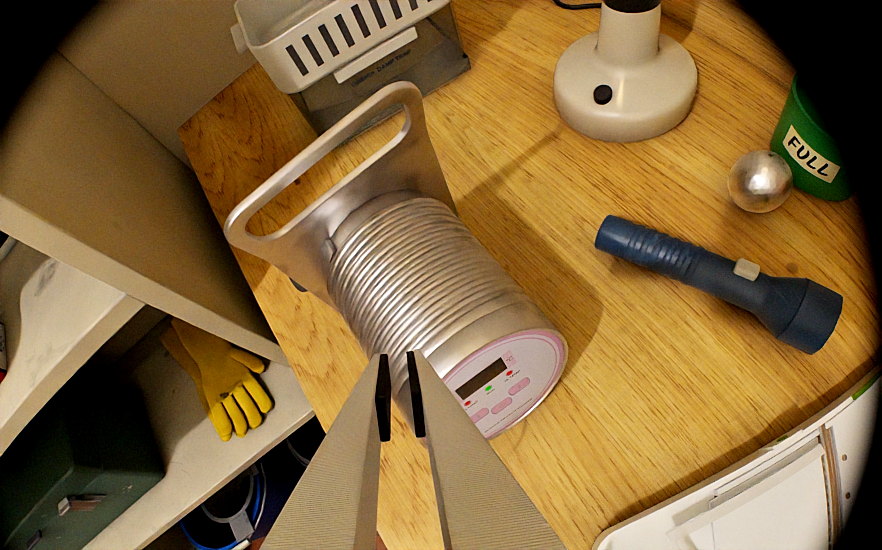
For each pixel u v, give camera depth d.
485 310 0.199
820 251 0.241
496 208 0.329
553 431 0.263
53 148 0.264
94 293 0.302
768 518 0.200
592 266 0.289
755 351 0.238
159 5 0.404
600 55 0.290
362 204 0.240
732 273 0.230
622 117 0.291
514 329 0.195
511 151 0.342
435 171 0.251
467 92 0.379
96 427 0.573
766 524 0.199
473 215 0.333
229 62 0.503
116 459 0.569
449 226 0.232
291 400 0.612
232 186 0.442
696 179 0.284
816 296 0.200
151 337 0.753
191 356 0.690
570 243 0.300
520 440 0.267
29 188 0.214
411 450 0.288
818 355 0.224
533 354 0.219
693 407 0.241
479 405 0.231
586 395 0.264
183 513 0.619
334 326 0.341
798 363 0.227
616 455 0.247
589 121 0.308
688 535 0.216
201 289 0.355
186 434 0.654
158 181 0.427
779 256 0.250
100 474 0.535
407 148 0.224
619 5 0.242
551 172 0.324
